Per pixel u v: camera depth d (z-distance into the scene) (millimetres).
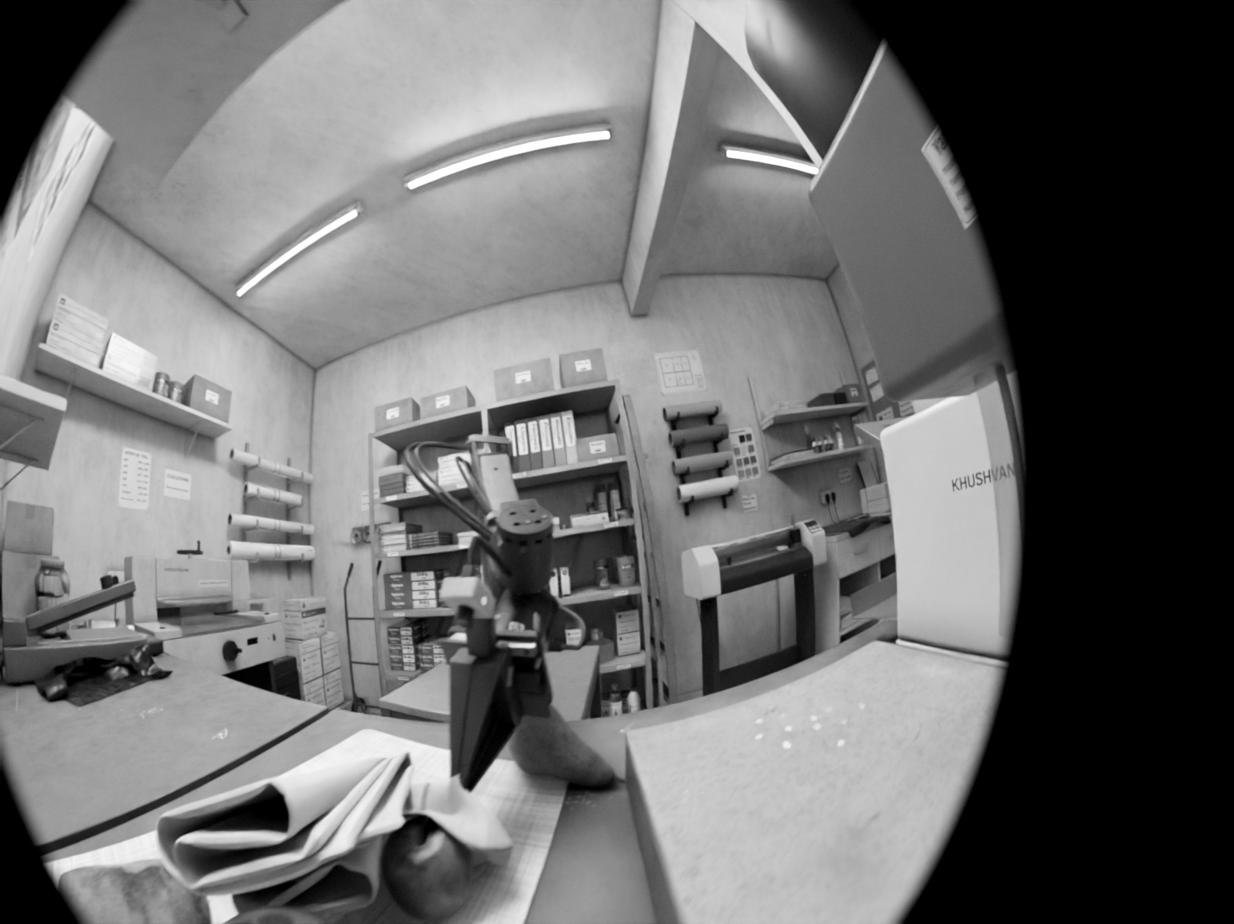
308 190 1352
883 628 273
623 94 1042
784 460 1713
